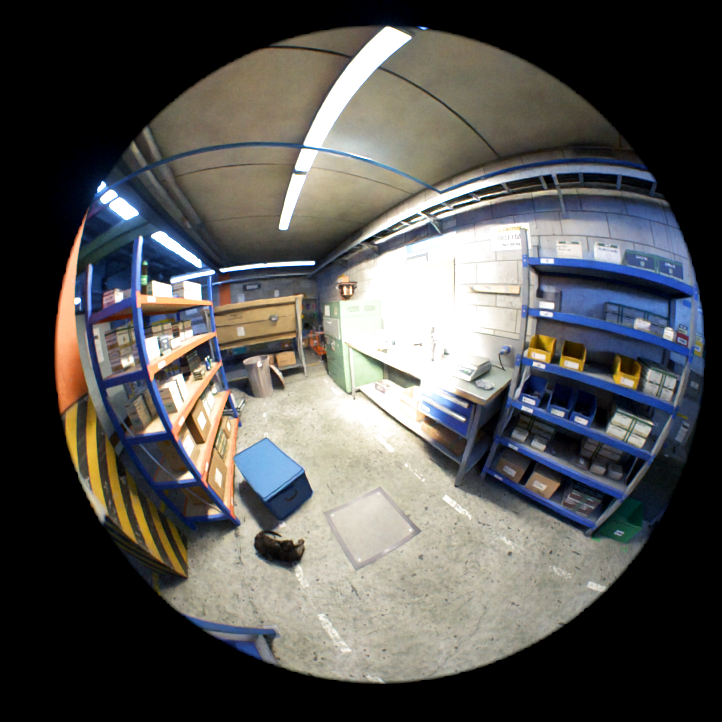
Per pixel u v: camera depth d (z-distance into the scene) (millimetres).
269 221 2090
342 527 942
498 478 1117
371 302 2754
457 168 1155
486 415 1205
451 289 1737
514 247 1105
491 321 1459
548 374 1069
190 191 728
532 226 917
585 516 426
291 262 4626
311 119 549
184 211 948
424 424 1734
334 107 429
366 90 351
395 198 1910
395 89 342
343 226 2810
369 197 1875
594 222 481
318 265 5420
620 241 355
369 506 1128
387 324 2787
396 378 2868
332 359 3042
